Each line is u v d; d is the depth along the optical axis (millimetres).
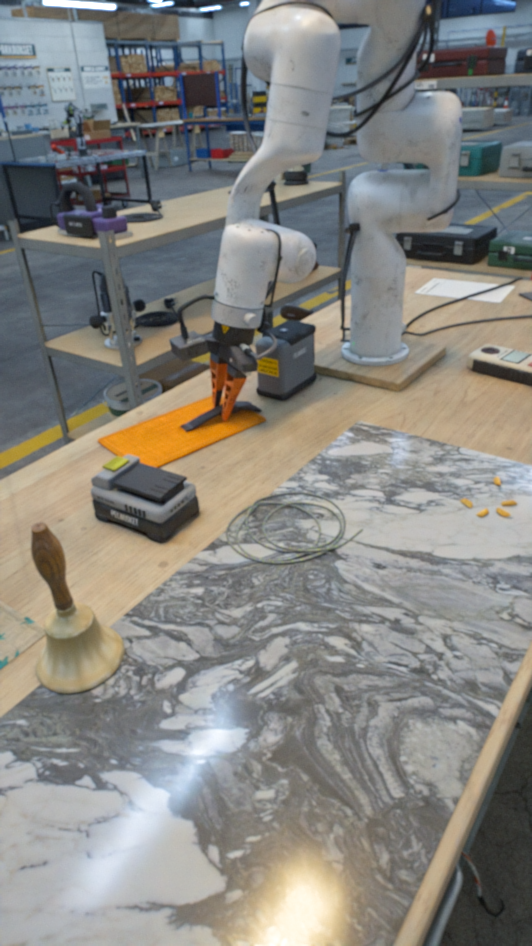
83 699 551
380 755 493
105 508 765
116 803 469
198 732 518
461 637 592
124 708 541
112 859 435
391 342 1122
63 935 397
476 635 594
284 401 1055
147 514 725
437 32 3074
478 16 26610
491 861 1259
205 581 676
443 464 858
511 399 1022
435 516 757
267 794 470
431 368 1146
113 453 927
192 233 2212
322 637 600
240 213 930
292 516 771
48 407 3201
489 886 1220
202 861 431
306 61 780
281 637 603
